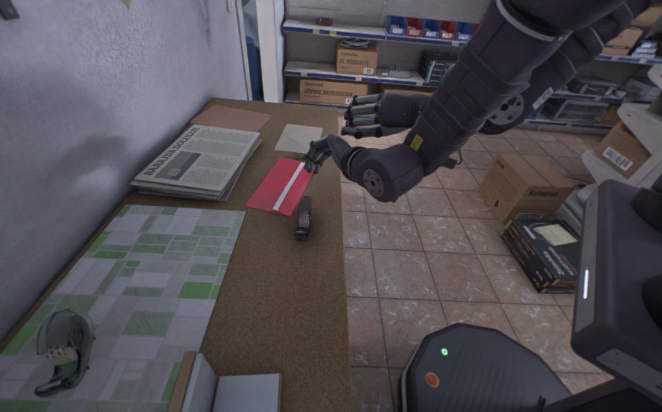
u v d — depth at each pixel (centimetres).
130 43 61.2
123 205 58.8
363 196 207.4
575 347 37.7
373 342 127.9
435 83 283.7
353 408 108.4
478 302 148.0
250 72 277.0
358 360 121.6
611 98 293.9
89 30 50.4
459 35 256.3
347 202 200.8
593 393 74.3
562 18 21.7
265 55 238.1
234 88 134.7
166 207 59.1
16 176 39.6
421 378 95.2
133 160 64.4
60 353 32.6
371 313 138.4
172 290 45.1
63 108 46.3
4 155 38.0
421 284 153.5
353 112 52.7
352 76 278.8
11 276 39.7
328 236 56.8
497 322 140.1
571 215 193.9
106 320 40.7
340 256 53.2
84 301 42.6
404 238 178.6
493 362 100.8
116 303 42.8
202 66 98.0
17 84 39.1
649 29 273.2
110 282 45.3
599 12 20.9
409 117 49.1
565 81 36.3
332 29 254.0
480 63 28.8
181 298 44.2
